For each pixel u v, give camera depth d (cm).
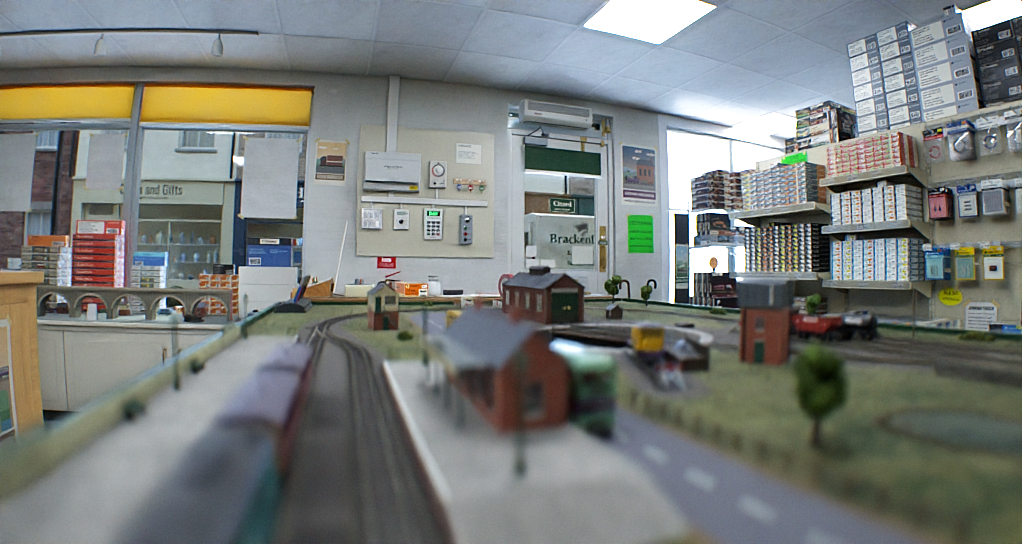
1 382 121.6
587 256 417.6
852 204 209.8
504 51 317.8
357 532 19.8
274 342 62.7
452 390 41.3
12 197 270.4
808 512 19.9
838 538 17.2
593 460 25.5
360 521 20.8
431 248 366.0
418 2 250.9
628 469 24.1
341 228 346.5
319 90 342.8
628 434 33.7
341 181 347.1
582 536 19.3
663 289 434.6
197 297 260.7
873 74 220.7
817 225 237.7
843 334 67.4
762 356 57.6
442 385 43.1
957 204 171.9
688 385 48.0
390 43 301.3
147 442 23.7
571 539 19.1
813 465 25.6
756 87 357.0
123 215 299.1
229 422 20.7
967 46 165.7
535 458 26.0
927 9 205.9
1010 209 148.4
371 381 48.5
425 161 366.2
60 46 246.1
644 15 260.5
